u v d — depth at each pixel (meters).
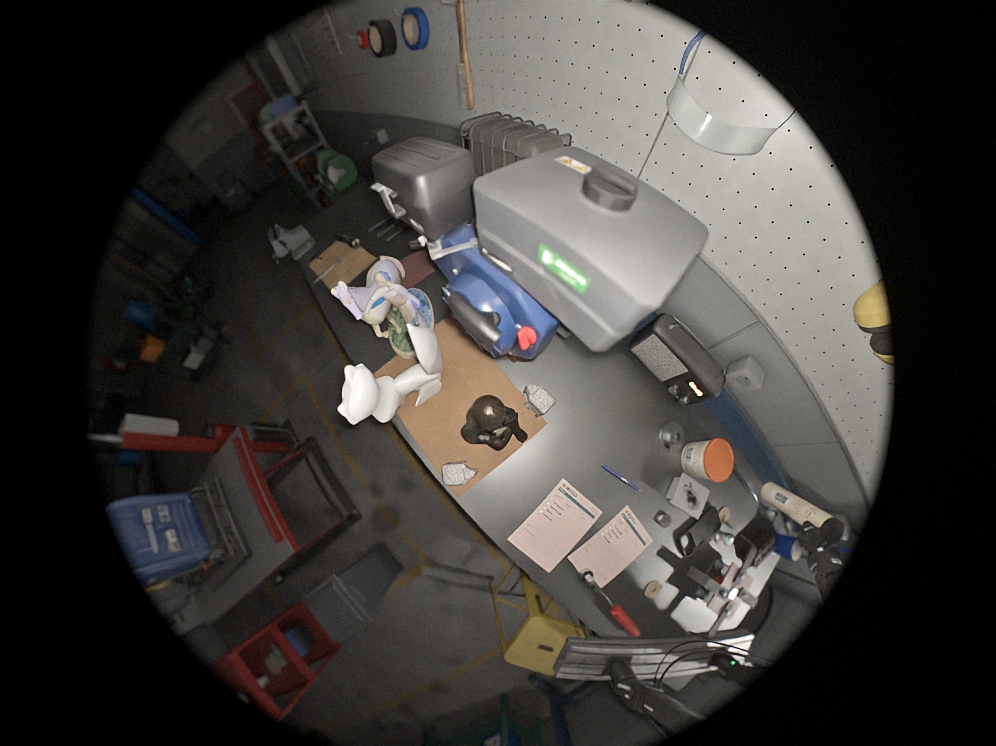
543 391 0.519
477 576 1.163
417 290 0.658
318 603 0.672
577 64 0.205
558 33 0.170
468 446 0.544
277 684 0.510
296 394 1.551
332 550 1.209
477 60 0.285
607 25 0.125
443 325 0.640
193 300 1.791
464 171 0.205
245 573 0.612
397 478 1.360
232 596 0.562
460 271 0.345
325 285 0.722
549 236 0.162
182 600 0.456
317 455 1.372
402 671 0.917
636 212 0.168
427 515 1.289
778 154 0.116
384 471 1.374
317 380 1.577
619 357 0.597
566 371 0.592
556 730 0.526
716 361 0.389
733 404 0.452
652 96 0.182
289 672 0.560
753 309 0.301
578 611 0.409
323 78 0.625
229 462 0.777
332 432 1.457
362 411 0.351
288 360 1.644
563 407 0.566
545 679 0.880
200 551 0.423
